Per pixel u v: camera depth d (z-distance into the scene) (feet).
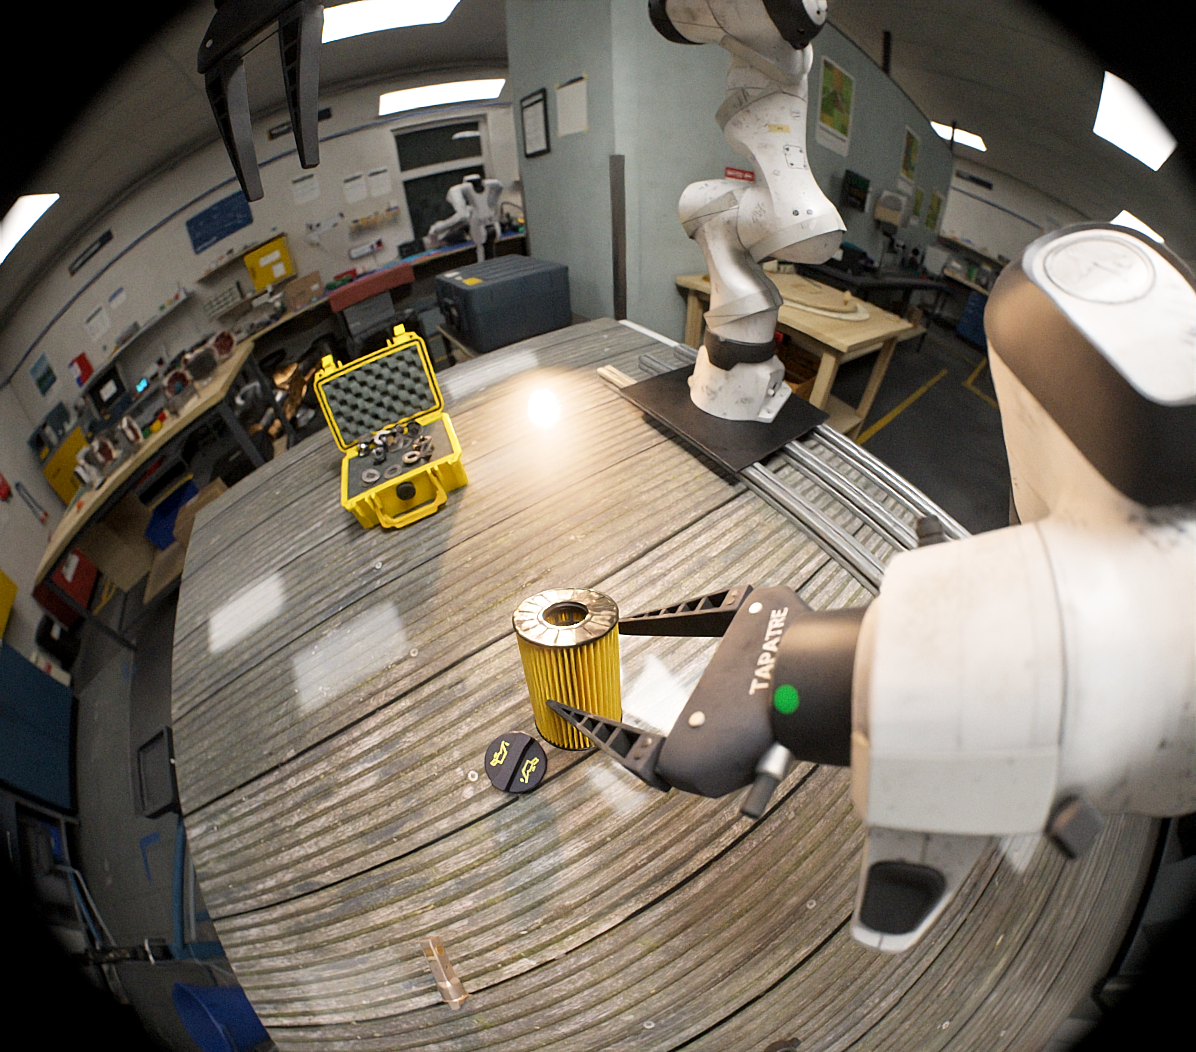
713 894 0.818
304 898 0.675
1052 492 0.222
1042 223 5.513
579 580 1.555
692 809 1.005
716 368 1.892
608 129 2.586
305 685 1.231
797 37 0.415
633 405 2.342
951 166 5.460
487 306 3.781
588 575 1.569
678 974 0.642
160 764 0.983
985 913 0.494
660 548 1.645
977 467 5.884
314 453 2.250
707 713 0.426
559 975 0.646
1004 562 0.190
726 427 1.990
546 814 1.005
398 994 0.509
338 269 8.231
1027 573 0.167
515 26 1.859
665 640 1.383
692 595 1.498
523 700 1.250
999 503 5.222
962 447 6.299
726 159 3.424
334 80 3.265
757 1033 0.441
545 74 2.395
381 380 1.780
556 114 2.839
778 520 1.728
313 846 0.824
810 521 1.604
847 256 4.770
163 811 0.802
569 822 0.990
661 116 2.634
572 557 1.627
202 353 3.139
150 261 3.343
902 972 0.466
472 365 2.848
